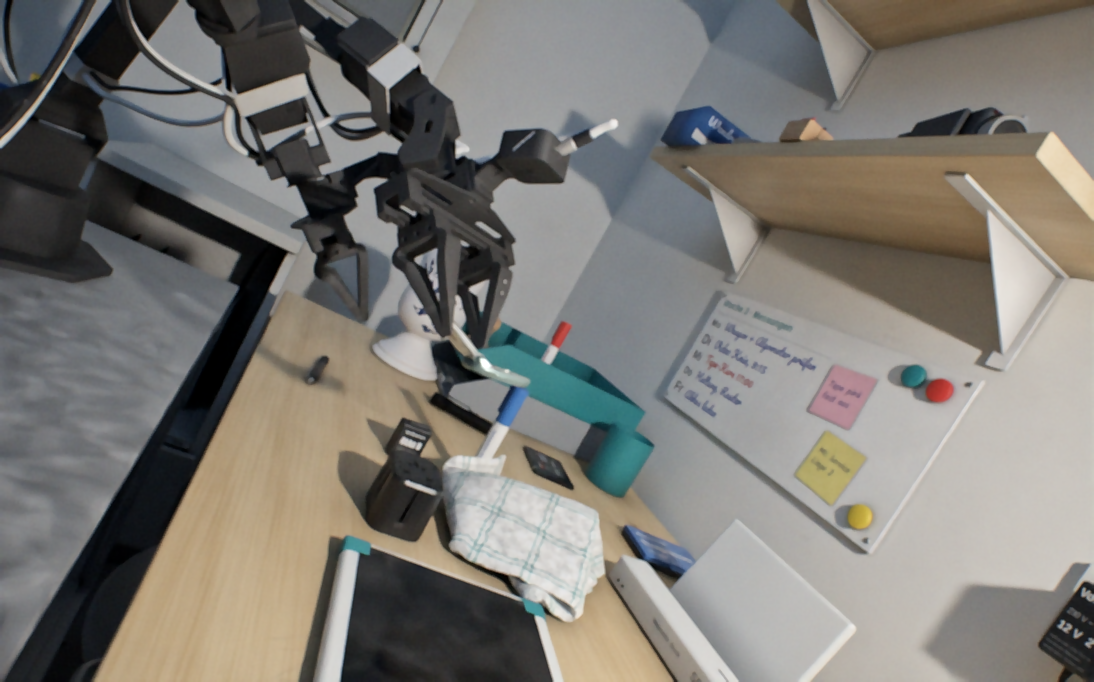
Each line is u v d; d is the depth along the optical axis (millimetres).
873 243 893
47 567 329
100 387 518
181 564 367
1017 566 581
